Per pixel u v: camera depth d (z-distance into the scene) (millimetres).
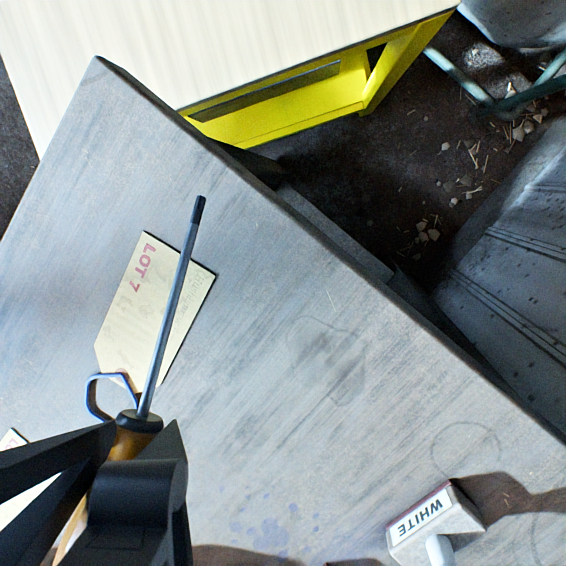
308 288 234
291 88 789
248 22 359
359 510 265
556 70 769
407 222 984
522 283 611
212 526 287
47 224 250
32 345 273
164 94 386
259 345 247
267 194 227
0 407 291
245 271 237
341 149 968
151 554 73
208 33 367
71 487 132
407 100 920
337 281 230
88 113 229
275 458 265
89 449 142
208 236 236
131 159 232
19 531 118
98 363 269
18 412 289
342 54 382
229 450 269
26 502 308
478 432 239
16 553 112
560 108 877
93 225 245
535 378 471
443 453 246
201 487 280
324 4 347
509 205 818
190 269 241
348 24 348
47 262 256
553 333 491
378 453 252
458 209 959
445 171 943
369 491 260
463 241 903
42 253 255
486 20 644
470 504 239
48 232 251
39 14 386
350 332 236
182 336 252
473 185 941
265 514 277
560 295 523
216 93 379
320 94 808
